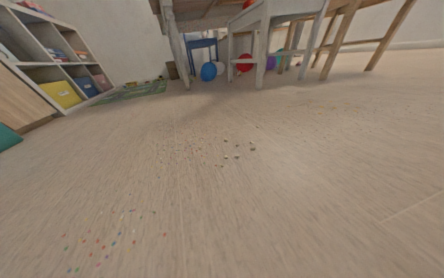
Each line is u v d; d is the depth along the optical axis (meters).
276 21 0.842
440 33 1.063
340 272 0.135
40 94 0.763
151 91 1.221
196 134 0.421
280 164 0.267
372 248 0.146
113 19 1.429
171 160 0.327
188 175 0.277
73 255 0.181
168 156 0.342
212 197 0.226
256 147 0.323
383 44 0.694
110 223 0.212
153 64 1.822
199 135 0.413
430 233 0.150
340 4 0.587
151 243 0.180
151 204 0.231
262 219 0.186
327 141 0.306
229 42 0.864
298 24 0.958
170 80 1.790
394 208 0.175
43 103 0.762
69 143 0.498
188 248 0.170
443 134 0.274
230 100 0.671
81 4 1.298
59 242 0.198
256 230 0.176
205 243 0.172
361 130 0.323
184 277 0.148
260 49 0.623
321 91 0.596
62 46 1.095
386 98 0.448
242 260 0.153
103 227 0.208
